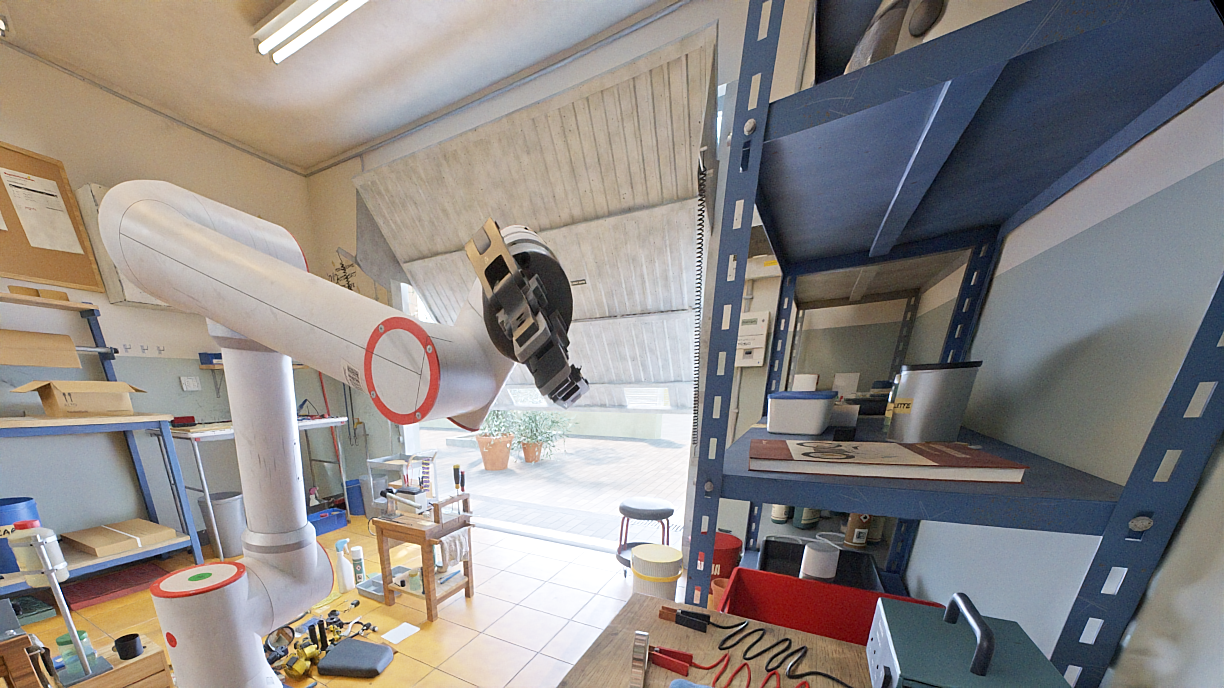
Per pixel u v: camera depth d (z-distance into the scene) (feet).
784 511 5.968
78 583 9.121
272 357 2.128
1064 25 1.401
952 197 2.925
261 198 11.596
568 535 11.578
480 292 1.506
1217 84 1.721
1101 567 1.604
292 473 2.345
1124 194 2.222
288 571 2.419
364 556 10.581
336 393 14.150
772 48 1.704
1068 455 2.163
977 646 1.303
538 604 8.162
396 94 9.277
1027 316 2.895
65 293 8.607
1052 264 2.740
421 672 6.363
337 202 12.073
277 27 7.434
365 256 10.993
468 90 9.184
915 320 6.361
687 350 10.687
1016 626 1.542
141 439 10.204
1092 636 1.795
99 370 9.506
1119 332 2.016
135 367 9.959
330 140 10.957
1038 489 1.738
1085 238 2.459
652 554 7.768
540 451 21.177
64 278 8.950
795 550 4.752
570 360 12.462
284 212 12.098
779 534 5.662
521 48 8.114
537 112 7.878
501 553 10.534
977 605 2.753
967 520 1.752
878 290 6.242
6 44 8.177
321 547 2.675
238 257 1.450
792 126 1.736
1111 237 2.238
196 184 10.464
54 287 8.886
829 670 1.746
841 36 3.533
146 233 1.509
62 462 9.248
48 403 8.114
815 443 2.555
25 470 8.875
